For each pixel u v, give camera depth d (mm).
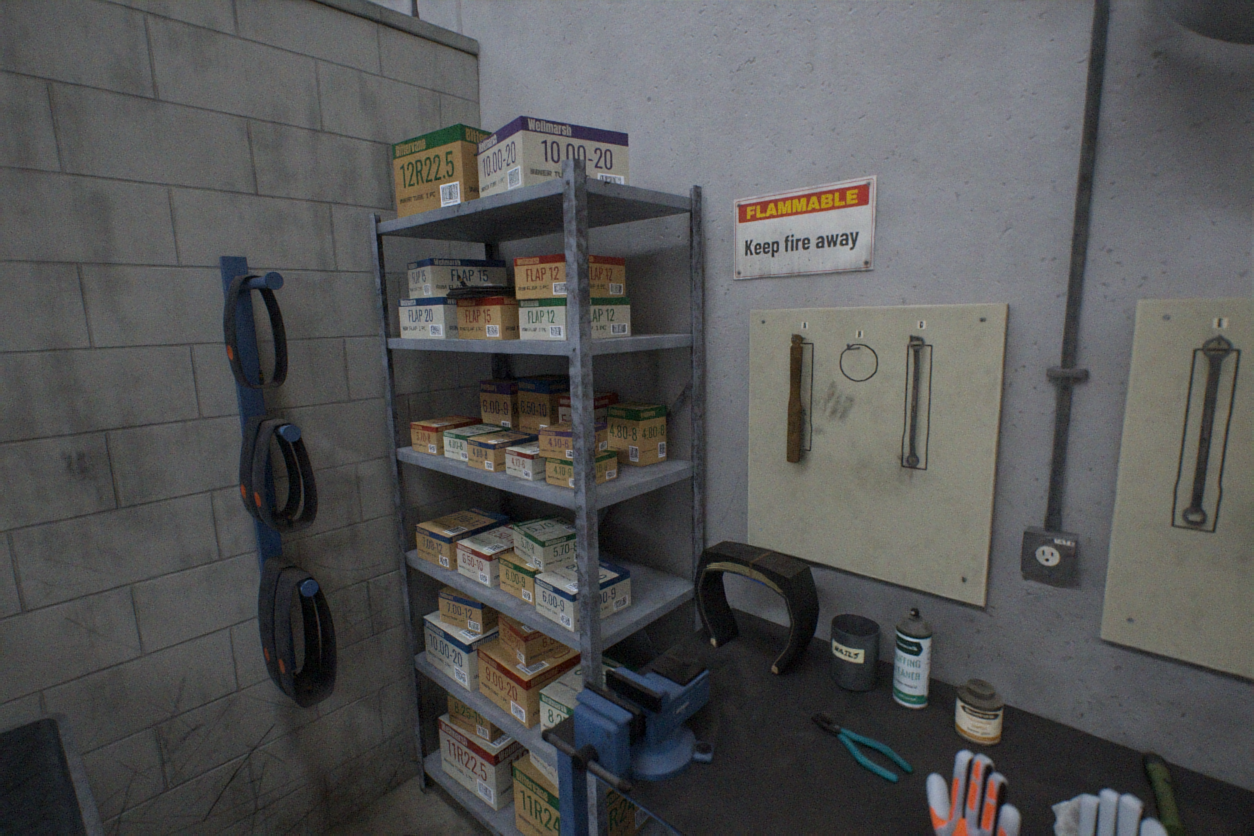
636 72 1731
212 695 1761
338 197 1887
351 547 2021
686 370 1756
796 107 1434
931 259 1285
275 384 1667
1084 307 1123
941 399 1272
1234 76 958
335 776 2054
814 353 1446
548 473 1549
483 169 1597
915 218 1295
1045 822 982
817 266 1449
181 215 1603
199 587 1712
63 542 1492
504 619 1869
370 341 2003
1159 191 1034
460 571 1894
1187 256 1022
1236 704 1057
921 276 1302
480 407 2341
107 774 1598
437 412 2208
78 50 1430
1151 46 1016
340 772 2066
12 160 1368
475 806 1985
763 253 1538
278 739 1907
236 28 1653
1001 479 1253
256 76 1698
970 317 1215
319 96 1821
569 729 1231
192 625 1708
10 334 1391
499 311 1580
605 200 1420
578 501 1409
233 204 1686
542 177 1444
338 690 2034
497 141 1510
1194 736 1101
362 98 1912
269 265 1765
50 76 1400
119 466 1557
